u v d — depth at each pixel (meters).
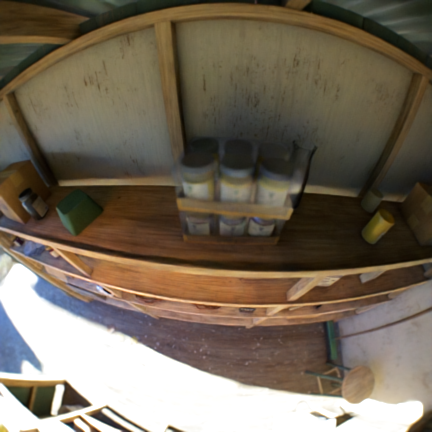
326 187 0.584
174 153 0.508
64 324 1.358
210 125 0.472
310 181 0.575
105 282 0.667
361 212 0.486
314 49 0.275
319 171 0.539
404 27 0.147
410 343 0.488
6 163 0.600
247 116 0.441
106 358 1.188
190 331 1.474
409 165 0.429
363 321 1.014
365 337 0.920
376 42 0.188
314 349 1.238
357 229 0.436
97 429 0.469
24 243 0.786
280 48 0.293
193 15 0.232
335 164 0.507
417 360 0.374
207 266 0.383
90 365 1.098
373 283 0.597
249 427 0.765
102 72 0.350
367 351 0.831
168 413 0.869
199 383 1.103
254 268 0.376
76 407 0.679
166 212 0.508
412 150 0.384
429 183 0.451
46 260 0.717
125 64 0.340
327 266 0.363
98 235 0.446
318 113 0.398
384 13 0.149
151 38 0.292
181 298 0.624
